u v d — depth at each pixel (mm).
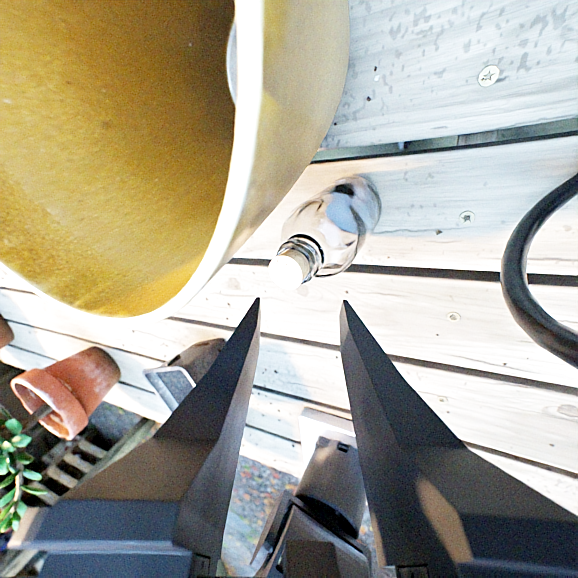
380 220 203
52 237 129
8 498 388
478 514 55
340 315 125
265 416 374
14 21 127
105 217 144
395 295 224
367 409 97
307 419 316
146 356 444
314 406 325
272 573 207
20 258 119
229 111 201
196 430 79
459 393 240
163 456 70
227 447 89
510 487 63
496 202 171
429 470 67
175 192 165
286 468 413
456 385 238
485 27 143
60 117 144
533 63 142
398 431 79
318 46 66
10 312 585
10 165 130
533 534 54
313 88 70
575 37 134
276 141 59
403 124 172
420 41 154
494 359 215
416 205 189
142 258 131
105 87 155
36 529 54
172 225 149
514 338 202
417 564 72
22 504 389
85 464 3030
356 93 175
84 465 2995
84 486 60
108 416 3084
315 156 693
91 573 64
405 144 593
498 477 66
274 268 133
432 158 174
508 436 239
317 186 211
